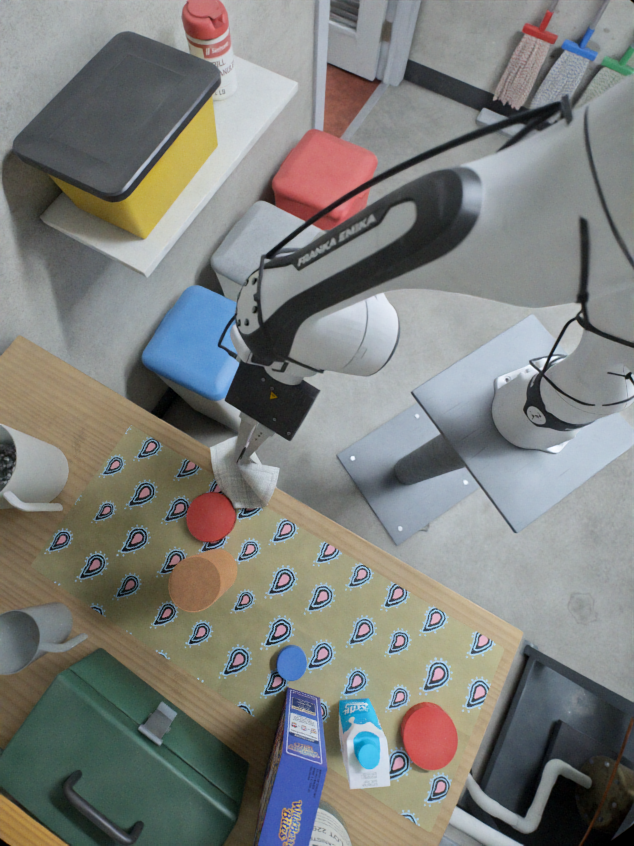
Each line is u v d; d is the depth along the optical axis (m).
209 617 0.700
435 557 1.585
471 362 0.816
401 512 1.619
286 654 0.671
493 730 1.425
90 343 1.102
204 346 1.212
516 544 1.602
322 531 0.744
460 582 1.561
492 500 0.742
